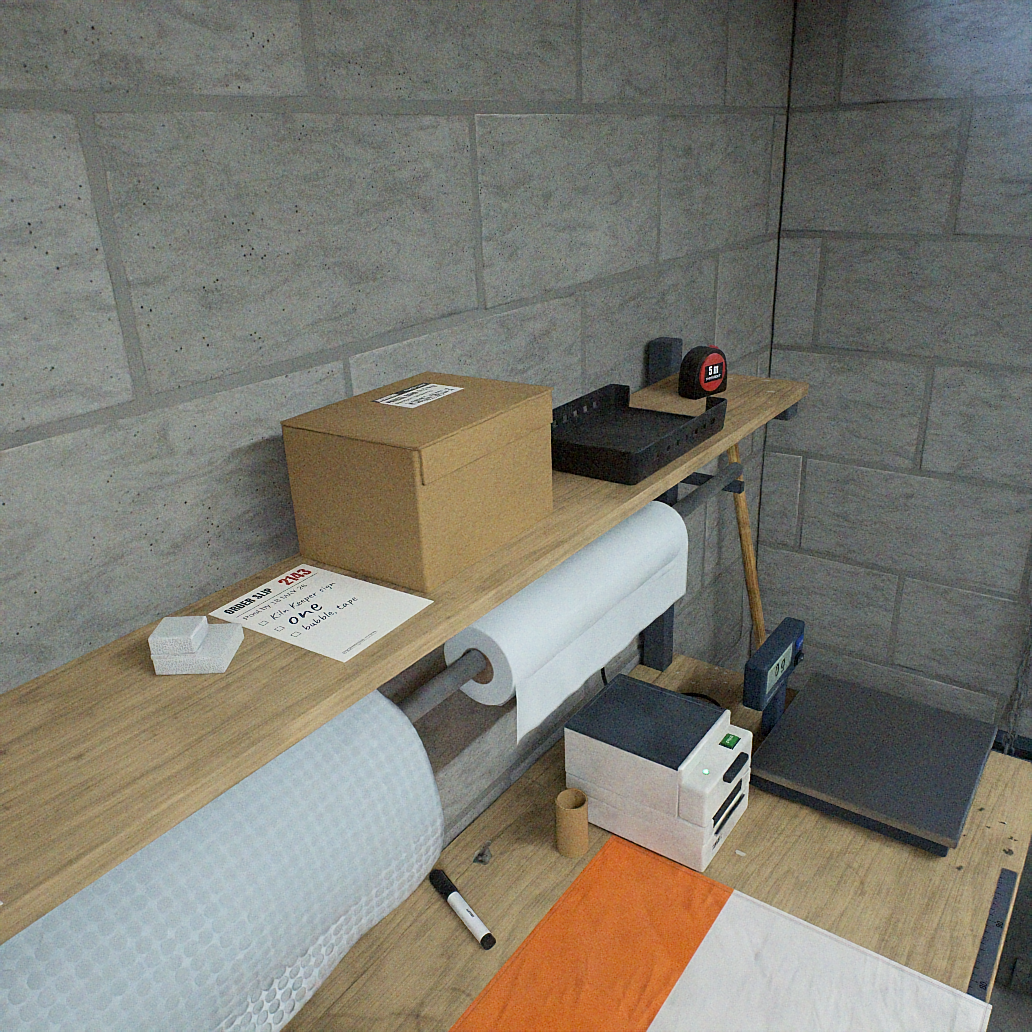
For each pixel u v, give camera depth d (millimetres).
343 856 655
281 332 821
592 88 1151
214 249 747
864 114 1616
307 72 790
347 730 692
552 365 1200
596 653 1040
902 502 1812
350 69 827
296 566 792
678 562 1184
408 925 1091
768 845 1191
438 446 702
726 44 1435
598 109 1174
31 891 450
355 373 907
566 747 1211
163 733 569
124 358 701
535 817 1257
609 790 1193
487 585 744
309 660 644
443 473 714
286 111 780
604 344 1304
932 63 1528
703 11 1349
